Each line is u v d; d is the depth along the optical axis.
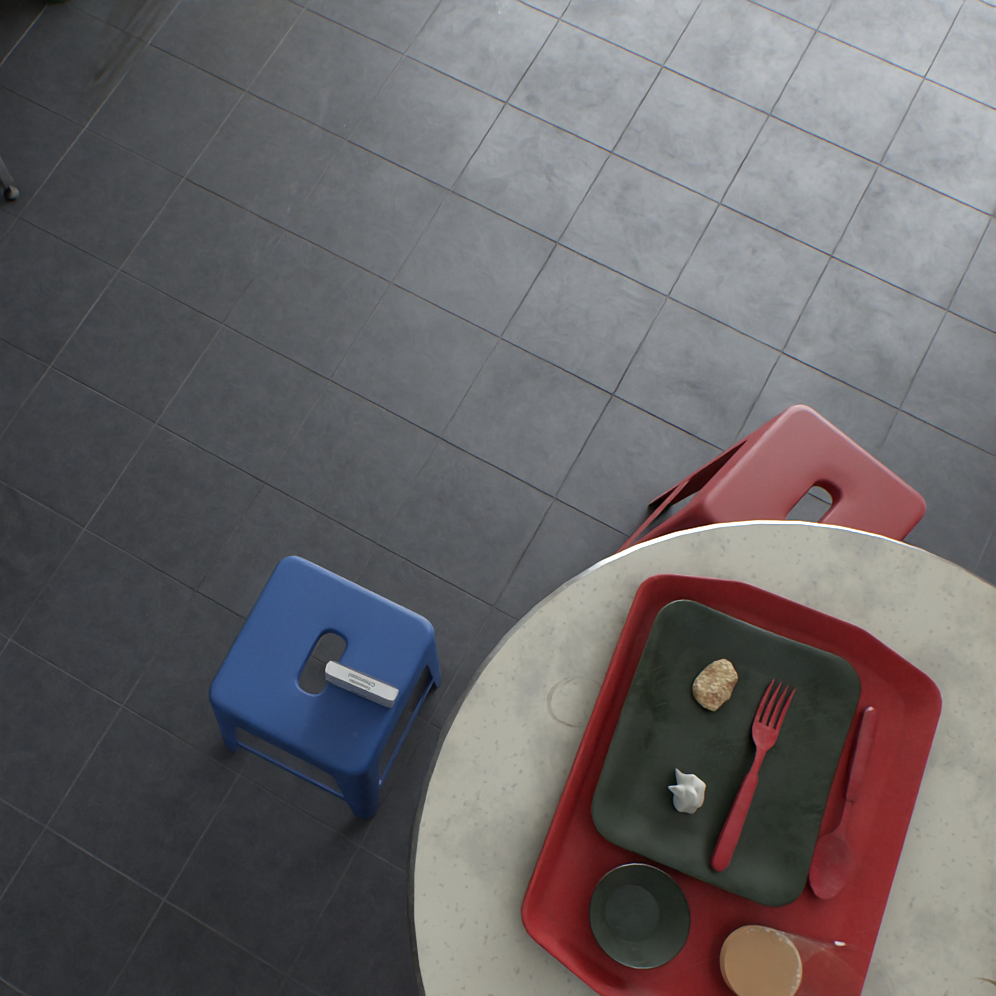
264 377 1.490
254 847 1.324
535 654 0.621
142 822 1.333
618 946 0.562
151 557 1.423
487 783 0.602
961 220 1.546
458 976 0.576
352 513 1.437
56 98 1.612
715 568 0.634
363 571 1.415
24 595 1.410
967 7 1.643
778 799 0.586
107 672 1.383
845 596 0.629
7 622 1.401
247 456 1.459
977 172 1.567
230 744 1.244
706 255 1.534
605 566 0.635
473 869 0.590
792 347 1.495
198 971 1.287
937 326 1.503
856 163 1.572
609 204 1.557
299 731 0.908
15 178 1.577
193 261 1.538
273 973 1.285
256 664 0.924
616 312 1.512
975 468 1.447
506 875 0.589
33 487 1.450
